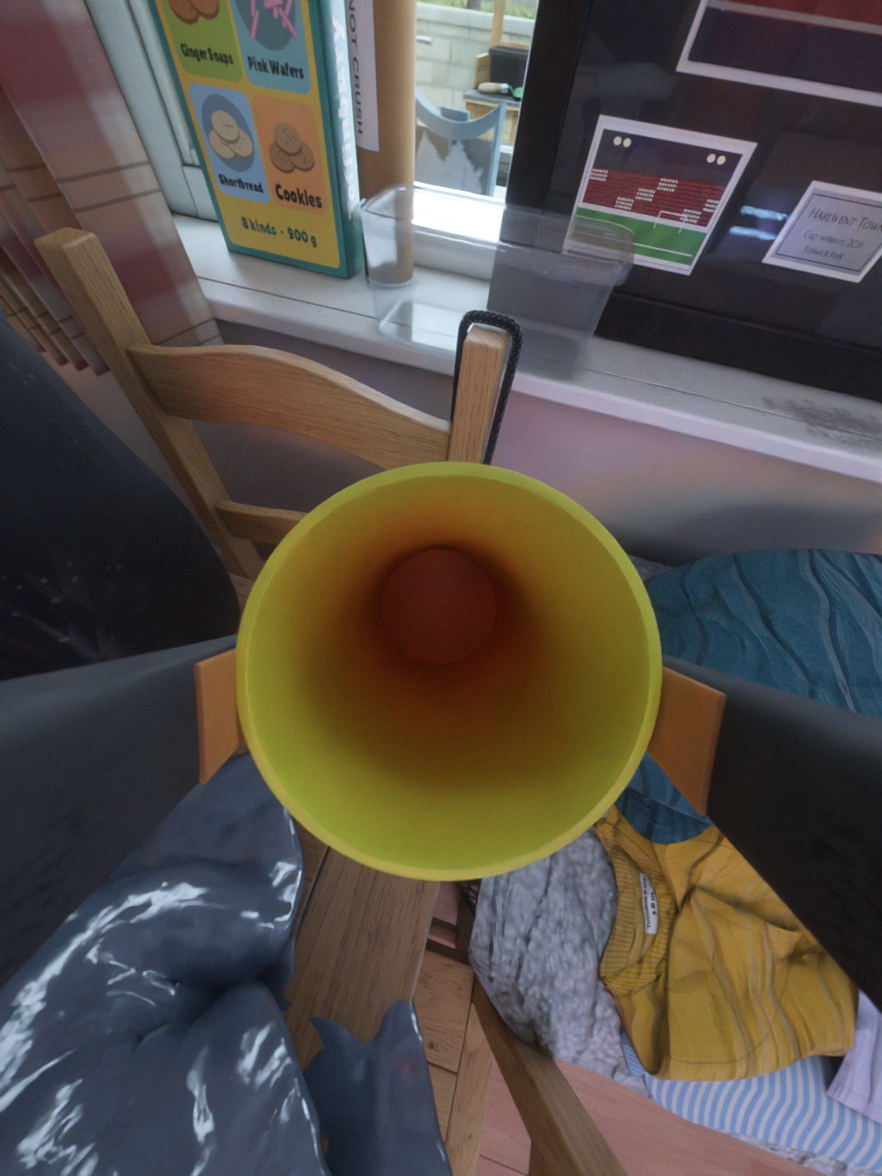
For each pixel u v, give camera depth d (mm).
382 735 111
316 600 95
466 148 694
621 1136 716
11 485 172
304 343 527
